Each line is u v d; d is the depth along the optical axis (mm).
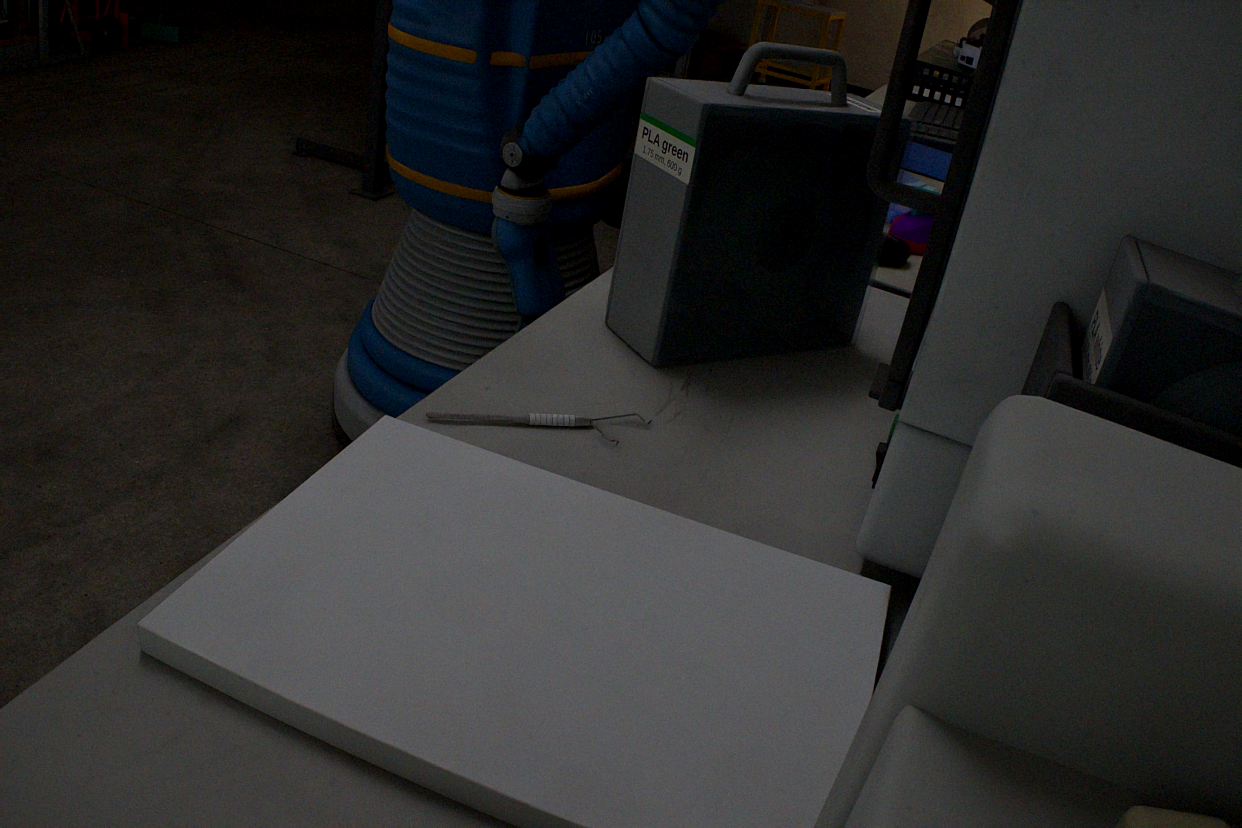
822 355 784
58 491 1617
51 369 1953
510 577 461
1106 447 179
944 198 435
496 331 1733
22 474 1635
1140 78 379
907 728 171
